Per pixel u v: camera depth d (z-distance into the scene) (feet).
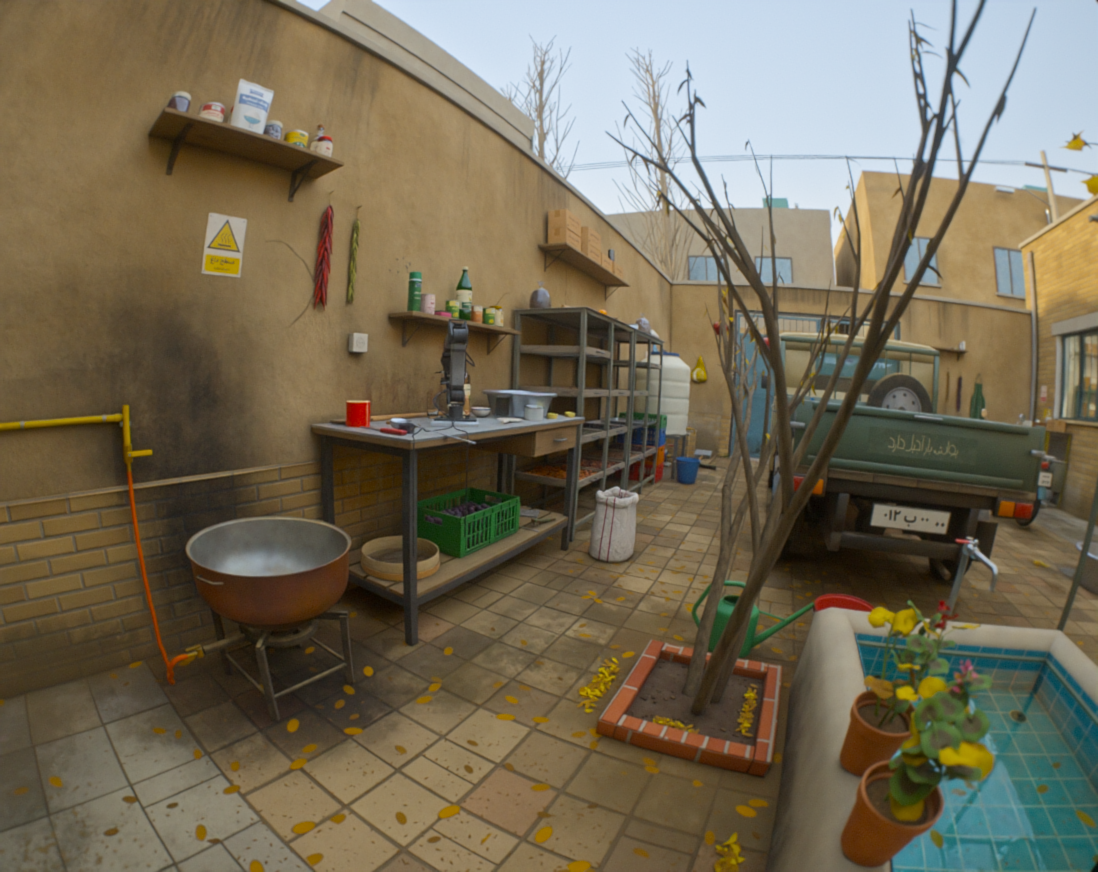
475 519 7.120
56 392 3.350
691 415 23.357
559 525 8.963
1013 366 12.099
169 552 4.594
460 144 8.171
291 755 3.353
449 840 2.607
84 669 3.503
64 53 2.381
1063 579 4.323
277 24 4.435
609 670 5.053
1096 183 1.761
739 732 3.542
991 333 12.772
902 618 1.764
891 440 5.054
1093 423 6.873
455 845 2.555
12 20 1.716
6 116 2.148
